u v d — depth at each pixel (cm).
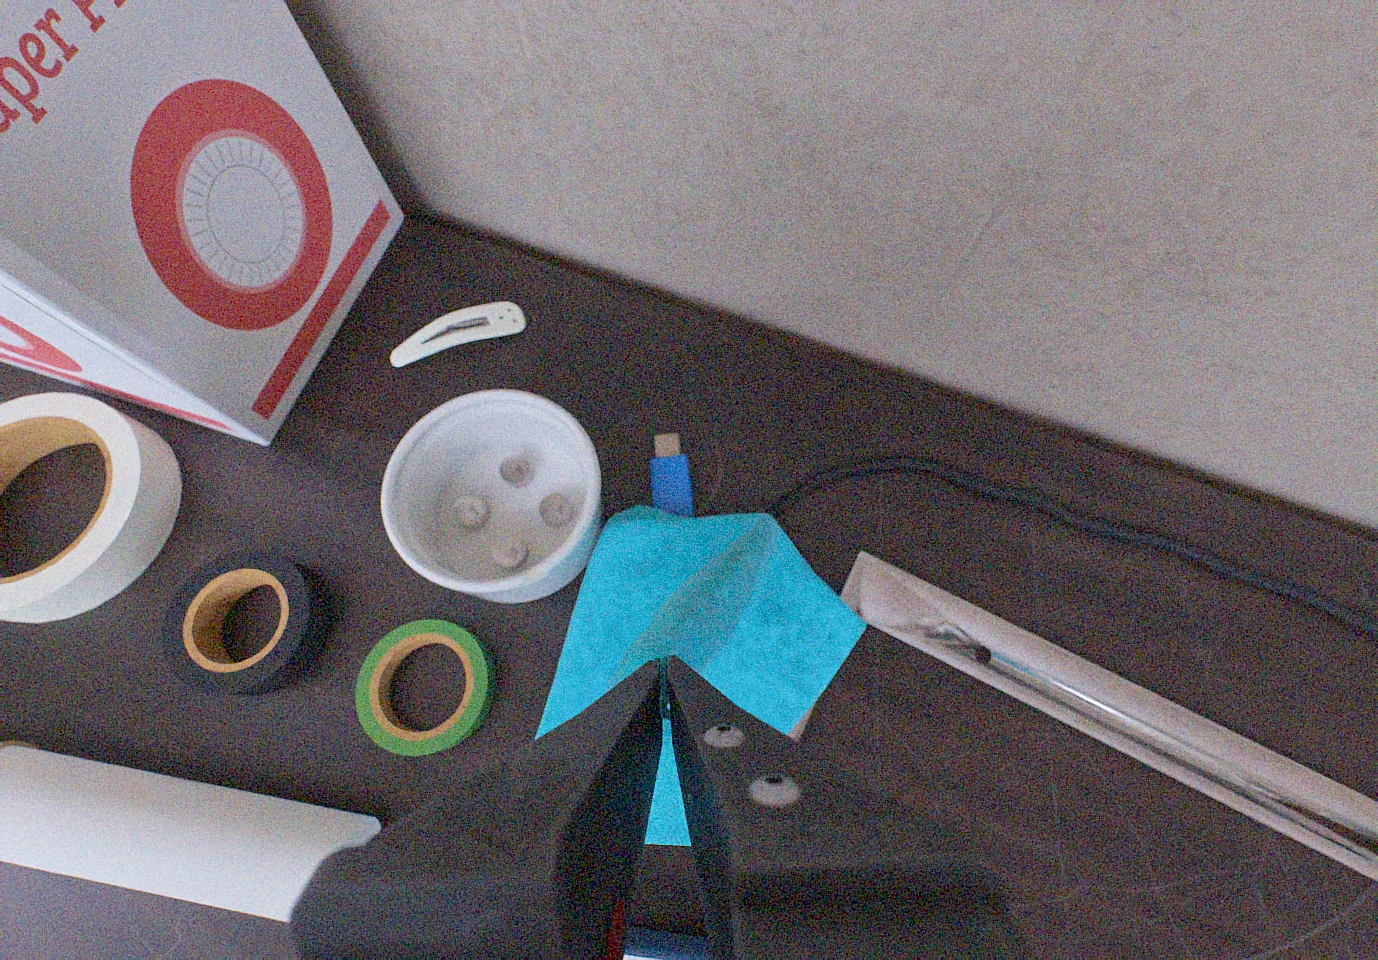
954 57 19.3
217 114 23.2
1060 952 23.5
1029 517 29.2
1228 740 25.6
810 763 8.1
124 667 27.0
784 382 31.6
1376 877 24.0
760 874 6.2
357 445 30.5
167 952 23.5
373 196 32.2
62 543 28.8
